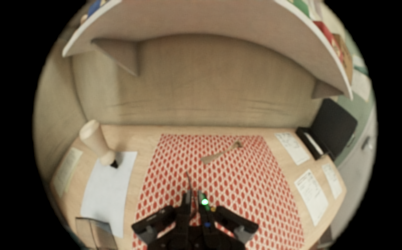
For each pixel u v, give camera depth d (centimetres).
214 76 32.4
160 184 22.0
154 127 42.3
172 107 39.3
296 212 12.4
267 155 31.6
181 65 29.4
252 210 16.9
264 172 25.9
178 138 37.3
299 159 28.6
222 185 23.2
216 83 34.1
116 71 26.1
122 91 32.2
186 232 5.1
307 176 21.2
